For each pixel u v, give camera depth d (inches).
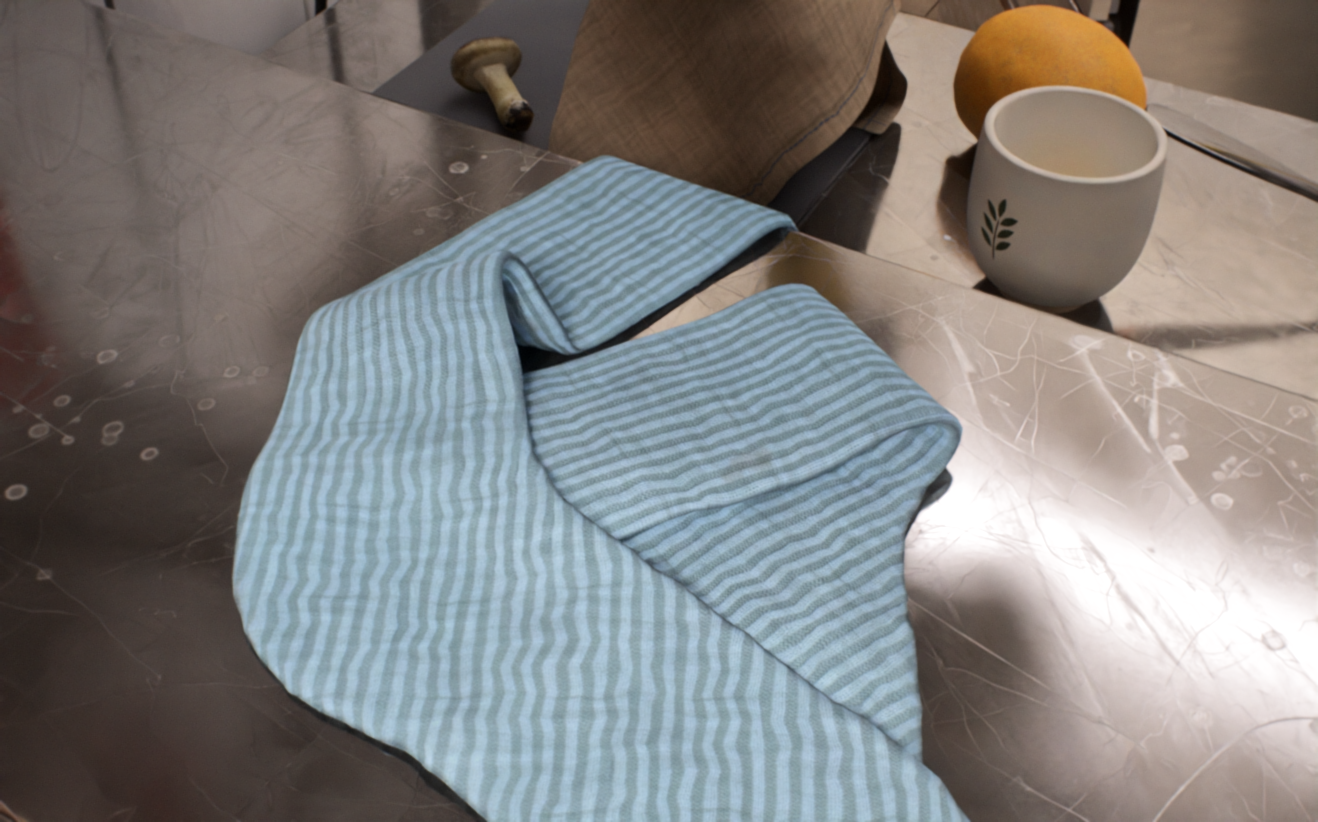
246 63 22.95
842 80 25.67
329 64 32.61
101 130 21.58
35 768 13.94
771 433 16.48
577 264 19.13
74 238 19.74
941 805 13.42
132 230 19.88
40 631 15.08
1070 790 13.90
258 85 22.50
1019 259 25.50
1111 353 18.34
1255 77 72.76
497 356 16.64
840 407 16.57
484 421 16.37
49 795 13.73
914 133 30.94
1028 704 14.59
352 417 16.98
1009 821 13.66
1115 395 17.80
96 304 18.78
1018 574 15.78
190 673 14.73
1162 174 25.02
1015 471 16.87
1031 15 28.76
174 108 22.02
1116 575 15.79
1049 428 17.38
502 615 14.97
